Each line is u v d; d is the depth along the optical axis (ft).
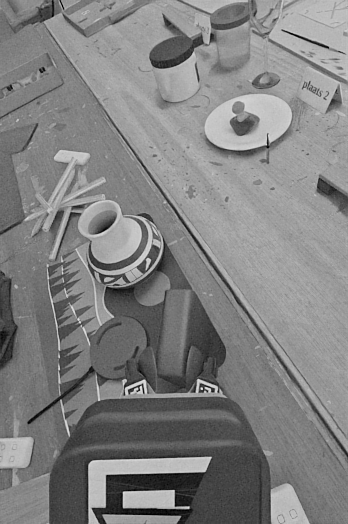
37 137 2.409
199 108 2.037
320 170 1.502
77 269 1.573
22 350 1.411
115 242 1.231
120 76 2.580
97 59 2.887
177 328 0.893
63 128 2.374
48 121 2.499
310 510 0.875
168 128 2.010
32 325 1.470
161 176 1.781
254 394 1.067
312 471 0.918
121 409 0.269
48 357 1.351
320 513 0.866
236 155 1.710
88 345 1.330
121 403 0.281
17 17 7.326
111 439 0.224
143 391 0.749
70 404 1.214
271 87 1.954
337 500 0.871
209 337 1.210
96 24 3.207
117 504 0.217
